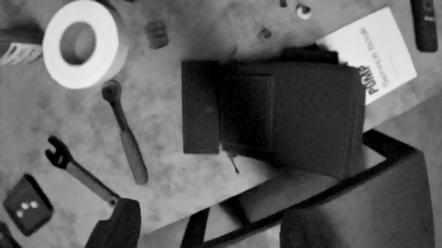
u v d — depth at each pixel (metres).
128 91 0.469
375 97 0.417
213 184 0.505
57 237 0.594
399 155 0.454
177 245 1.623
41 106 0.496
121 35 0.404
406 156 0.434
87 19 0.385
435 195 1.346
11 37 0.344
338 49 0.402
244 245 0.504
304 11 0.371
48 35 0.398
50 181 0.546
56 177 0.541
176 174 0.507
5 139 0.530
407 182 0.432
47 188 0.553
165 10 0.420
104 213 0.552
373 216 0.459
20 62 0.424
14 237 0.620
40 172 0.543
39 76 0.477
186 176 0.506
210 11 0.414
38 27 0.445
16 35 0.356
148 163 0.506
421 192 0.434
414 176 0.426
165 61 0.447
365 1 0.373
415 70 0.396
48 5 0.430
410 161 0.419
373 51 0.394
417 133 1.256
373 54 0.395
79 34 0.444
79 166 0.517
